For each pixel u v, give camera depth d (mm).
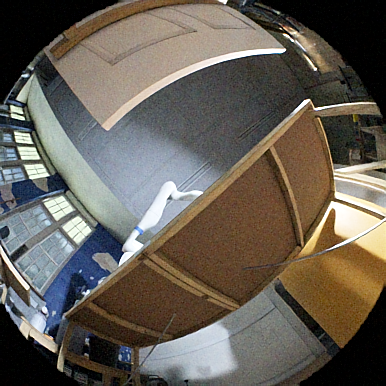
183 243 343
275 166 319
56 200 2395
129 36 107
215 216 340
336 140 2825
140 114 2194
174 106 2279
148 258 302
